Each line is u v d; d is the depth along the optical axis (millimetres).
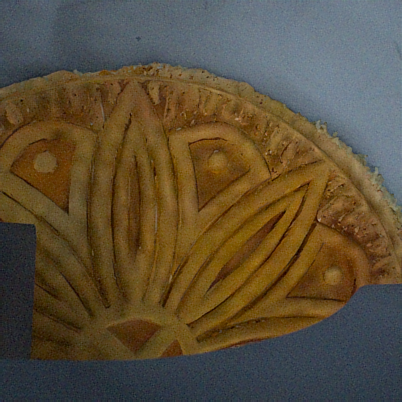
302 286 200
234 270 196
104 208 189
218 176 198
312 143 203
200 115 198
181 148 195
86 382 85
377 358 97
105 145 191
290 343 98
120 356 187
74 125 190
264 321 196
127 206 191
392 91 213
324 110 208
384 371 94
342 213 204
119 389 85
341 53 211
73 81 190
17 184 185
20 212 185
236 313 195
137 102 194
